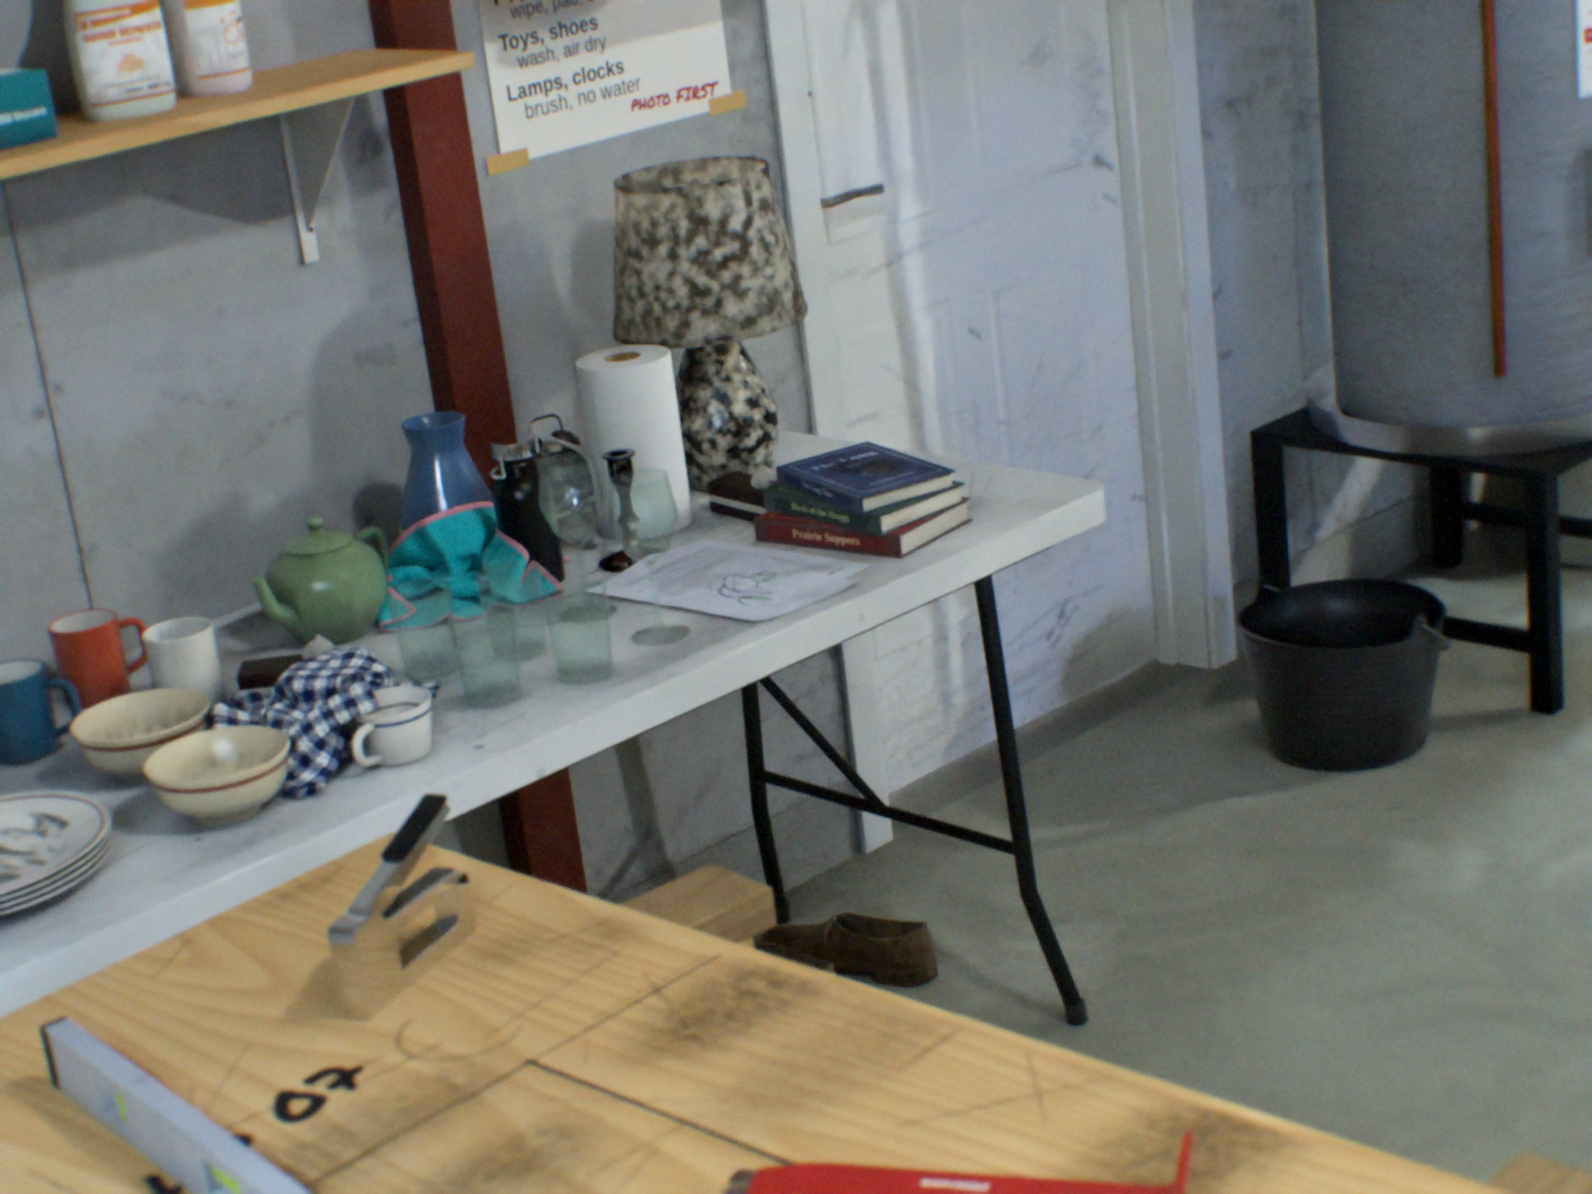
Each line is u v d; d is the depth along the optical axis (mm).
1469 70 4336
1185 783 4437
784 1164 1960
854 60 4190
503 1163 2008
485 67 3584
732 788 4112
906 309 4362
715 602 3245
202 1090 2171
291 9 3366
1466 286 4454
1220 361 4782
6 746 3000
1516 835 4111
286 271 3421
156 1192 2027
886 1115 2009
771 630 3133
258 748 2849
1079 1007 3709
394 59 3285
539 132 3659
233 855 2698
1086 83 4579
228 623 3395
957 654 4579
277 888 2528
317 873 2550
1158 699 4792
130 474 3312
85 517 3279
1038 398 4615
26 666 3047
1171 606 4910
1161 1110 1969
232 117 3053
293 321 3440
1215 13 4621
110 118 3064
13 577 3225
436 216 3505
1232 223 4744
